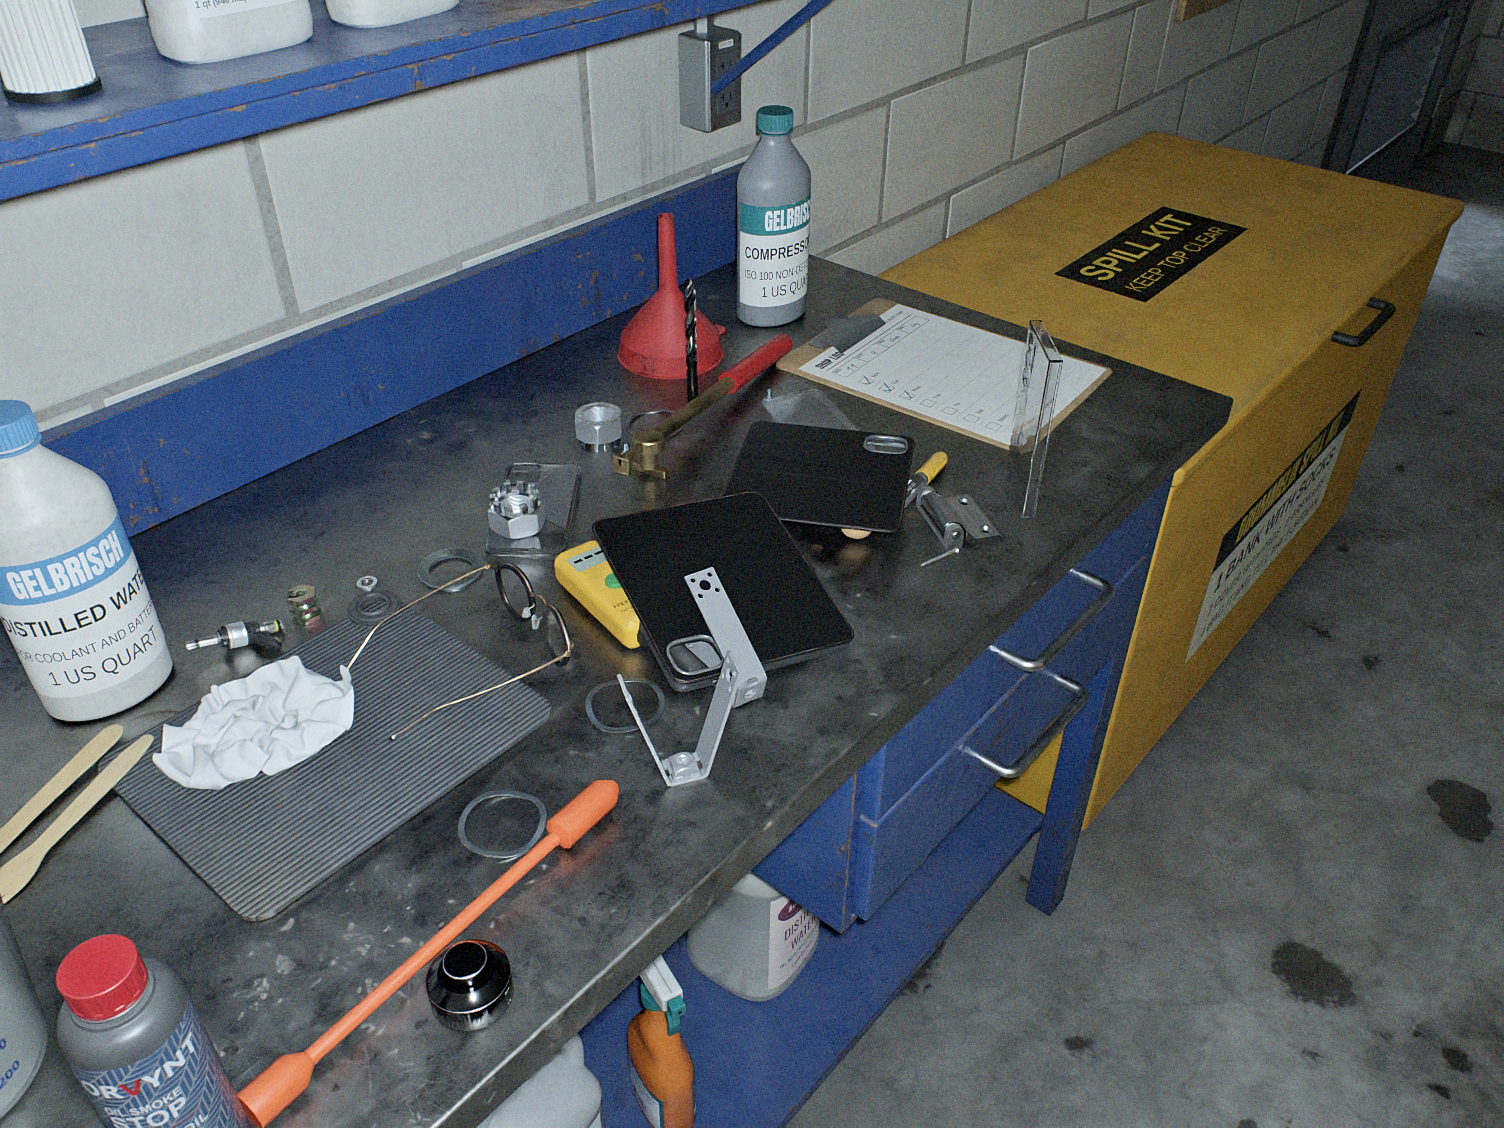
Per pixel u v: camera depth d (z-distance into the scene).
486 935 0.770
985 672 1.142
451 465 1.211
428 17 0.962
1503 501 2.794
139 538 1.107
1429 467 2.908
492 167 1.306
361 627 1.002
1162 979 1.776
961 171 2.064
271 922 0.776
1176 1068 1.665
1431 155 4.735
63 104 0.771
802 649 0.966
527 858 0.798
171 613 1.022
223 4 0.837
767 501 1.083
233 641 0.975
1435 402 3.163
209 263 1.105
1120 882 1.916
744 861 0.839
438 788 0.862
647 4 0.999
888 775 1.055
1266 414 1.732
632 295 1.495
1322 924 1.856
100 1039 0.543
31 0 0.742
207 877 0.798
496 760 0.891
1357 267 1.974
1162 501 1.420
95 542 0.852
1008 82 2.067
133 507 1.098
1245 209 2.176
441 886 0.800
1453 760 2.135
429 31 0.927
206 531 1.117
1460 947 1.825
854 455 1.178
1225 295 1.882
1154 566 1.595
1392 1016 1.732
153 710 0.929
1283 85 3.139
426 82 0.869
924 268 1.953
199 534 1.113
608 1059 1.453
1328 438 2.157
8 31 0.750
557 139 1.359
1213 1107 1.620
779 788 0.872
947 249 2.017
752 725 0.922
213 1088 0.602
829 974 1.549
